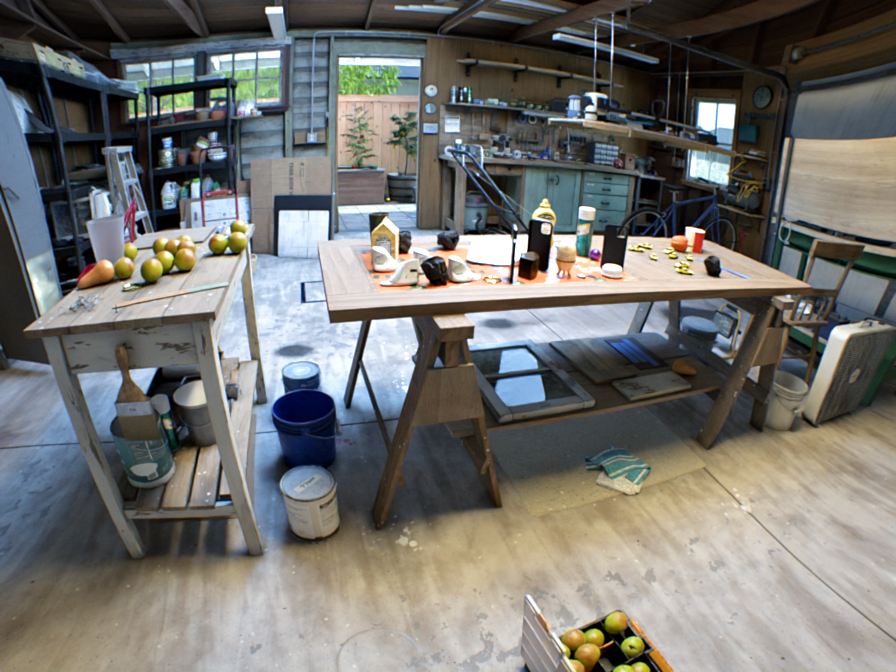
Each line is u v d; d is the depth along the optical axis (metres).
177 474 1.284
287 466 1.707
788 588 1.130
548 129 5.444
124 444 1.132
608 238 1.583
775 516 1.417
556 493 1.628
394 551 1.372
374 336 2.803
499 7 3.823
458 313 1.254
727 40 4.198
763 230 4.227
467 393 1.311
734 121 4.311
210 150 4.218
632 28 2.949
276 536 1.387
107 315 0.924
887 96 2.888
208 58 4.152
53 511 1.305
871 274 2.072
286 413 1.764
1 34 2.790
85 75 2.921
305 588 1.212
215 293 1.061
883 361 2.021
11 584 1.058
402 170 8.148
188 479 1.272
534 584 1.259
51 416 1.811
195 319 0.953
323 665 0.984
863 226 2.028
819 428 1.928
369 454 1.809
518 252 1.782
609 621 1.020
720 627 1.040
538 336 2.883
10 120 2.306
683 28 3.340
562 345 2.124
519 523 1.495
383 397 2.194
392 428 1.974
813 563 1.206
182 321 0.946
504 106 5.036
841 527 1.337
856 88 3.041
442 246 1.824
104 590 1.071
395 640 1.076
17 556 1.134
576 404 1.656
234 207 4.414
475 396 1.323
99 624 0.979
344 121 7.520
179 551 1.263
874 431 1.889
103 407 1.935
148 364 0.998
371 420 2.021
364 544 1.391
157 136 4.314
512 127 5.364
